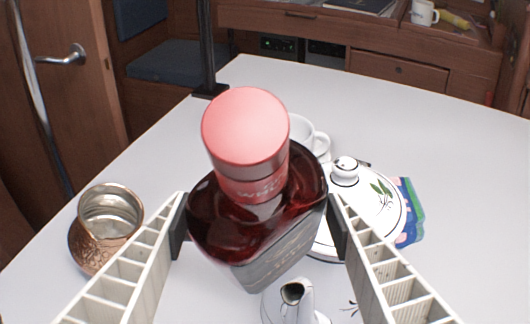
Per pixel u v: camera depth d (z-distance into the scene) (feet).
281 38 5.683
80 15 2.062
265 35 5.760
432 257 1.609
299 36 4.781
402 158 2.156
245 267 0.451
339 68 5.559
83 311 0.293
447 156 2.161
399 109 2.566
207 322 1.416
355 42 4.519
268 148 0.290
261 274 0.569
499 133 2.345
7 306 1.404
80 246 1.438
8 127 3.249
